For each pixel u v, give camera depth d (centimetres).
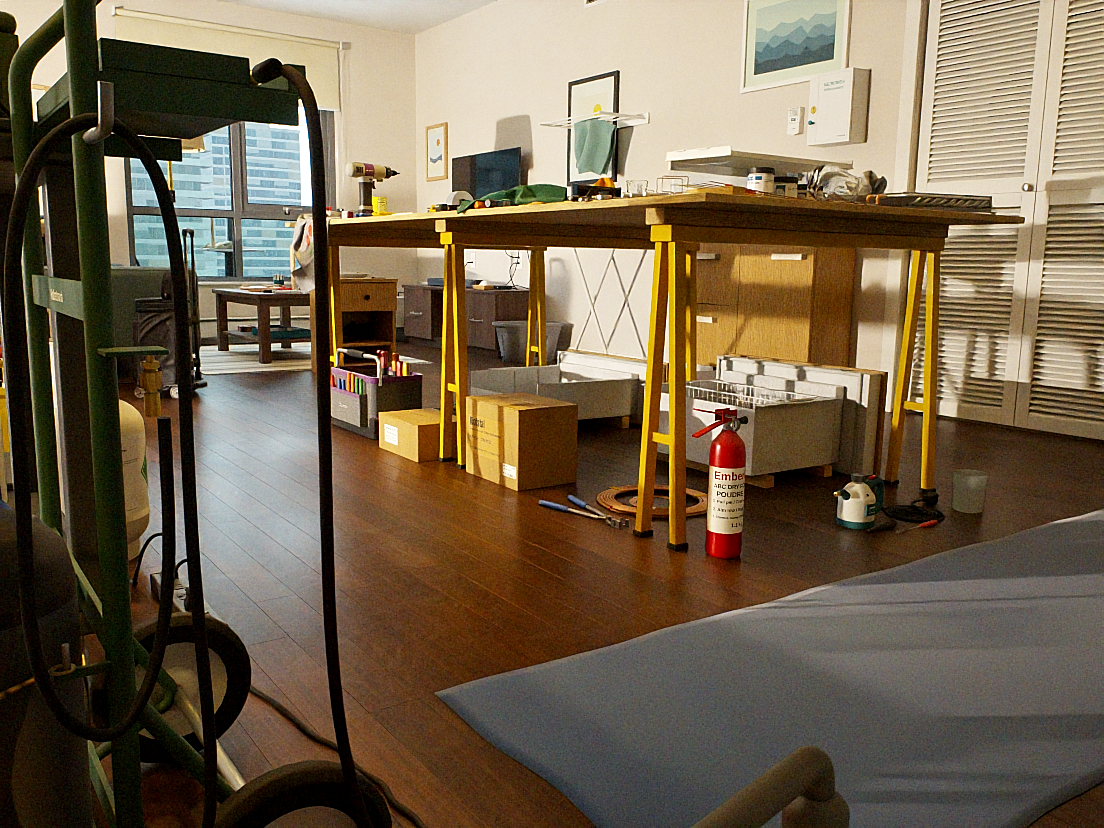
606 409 368.9
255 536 220.9
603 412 368.2
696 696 142.3
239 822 80.5
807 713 137.4
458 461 296.5
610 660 154.7
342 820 87.1
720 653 158.1
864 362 436.4
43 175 112.6
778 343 438.0
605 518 237.1
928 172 405.4
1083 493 276.1
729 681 147.6
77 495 118.6
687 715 136.3
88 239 70.4
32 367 104.0
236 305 714.3
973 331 395.1
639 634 166.2
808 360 425.3
